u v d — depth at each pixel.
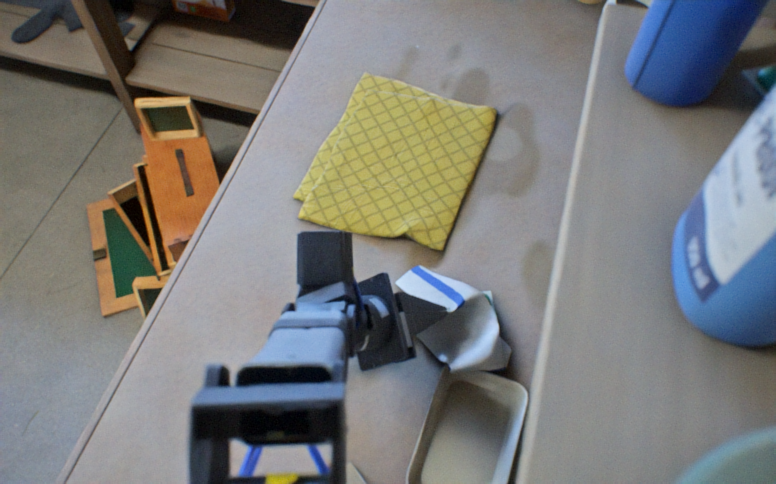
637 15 0.519
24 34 2.108
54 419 1.685
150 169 1.771
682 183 0.427
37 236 1.994
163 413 0.774
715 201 0.336
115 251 1.947
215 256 0.893
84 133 2.222
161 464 0.742
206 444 0.330
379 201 0.930
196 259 0.890
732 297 0.330
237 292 0.862
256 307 0.849
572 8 1.170
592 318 0.375
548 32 1.136
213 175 1.759
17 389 1.730
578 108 1.037
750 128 0.314
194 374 0.800
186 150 1.808
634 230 0.407
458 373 0.789
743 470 0.213
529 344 0.817
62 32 2.125
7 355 1.783
